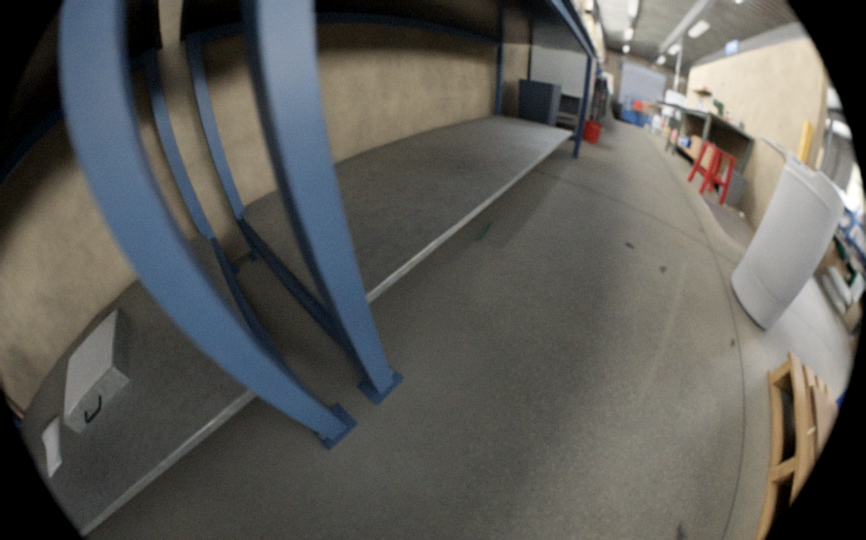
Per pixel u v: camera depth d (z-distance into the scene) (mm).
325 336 543
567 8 438
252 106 599
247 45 108
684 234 815
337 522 242
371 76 891
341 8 537
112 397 170
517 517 243
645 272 649
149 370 246
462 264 719
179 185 464
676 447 242
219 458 286
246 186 707
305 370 474
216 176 605
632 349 456
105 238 325
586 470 282
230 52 443
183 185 475
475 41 1258
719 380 303
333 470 319
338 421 351
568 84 1798
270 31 96
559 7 400
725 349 358
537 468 308
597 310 560
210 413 226
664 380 371
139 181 75
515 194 1051
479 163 851
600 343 486
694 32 1709
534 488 280
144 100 301
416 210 604
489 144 1051
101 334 221
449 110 1385
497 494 283
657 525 129
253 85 129
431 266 717
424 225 553
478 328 553
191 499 187
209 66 417
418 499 286
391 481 311
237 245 757
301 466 316
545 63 1809
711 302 500
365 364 347
